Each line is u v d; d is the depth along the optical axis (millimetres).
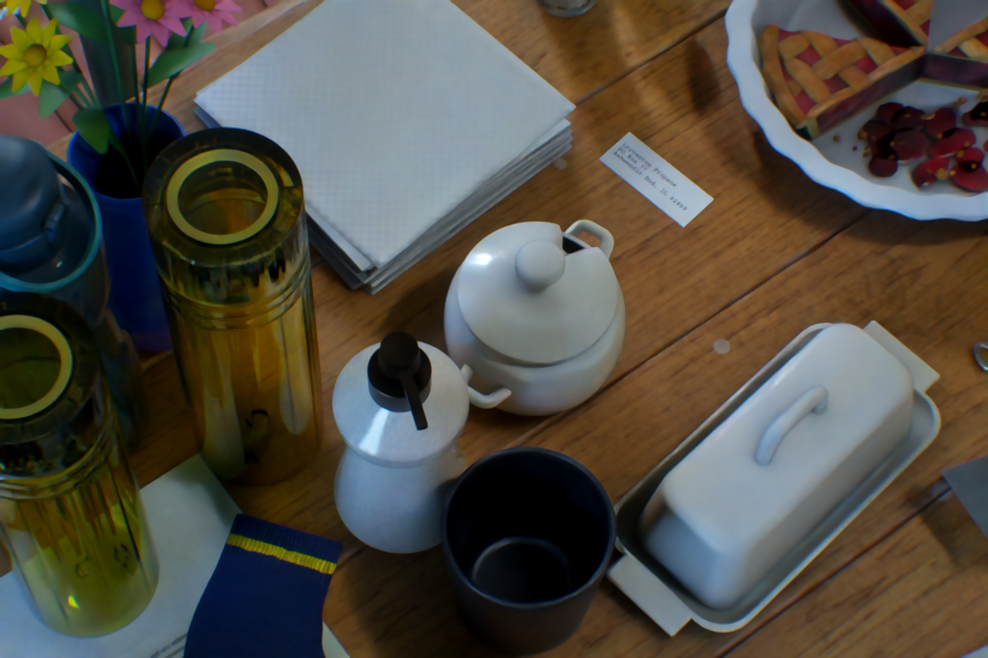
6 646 1116
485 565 1136
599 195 1257
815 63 1263
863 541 1156
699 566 1109
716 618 1125
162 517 1153
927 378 1189
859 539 1157
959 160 1264
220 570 1137
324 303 1218
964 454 1182
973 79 1283
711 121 1284
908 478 1175
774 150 1275
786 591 1141
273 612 1126
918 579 1146
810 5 1319
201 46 1043
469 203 1233
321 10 1278
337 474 1136
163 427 1179
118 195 1178
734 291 1228
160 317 1144
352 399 1045
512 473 1097
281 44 1266
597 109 1286
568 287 1128
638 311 1220
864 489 1163
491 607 1051
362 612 1130
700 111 1287
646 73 1299
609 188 1259
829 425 1119
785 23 1307
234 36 1684
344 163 1227
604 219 1249
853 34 1310
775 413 1121
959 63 1272
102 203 1073
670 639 1127
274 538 1146
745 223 1250
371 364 1027
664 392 1196
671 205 1254
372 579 1139
